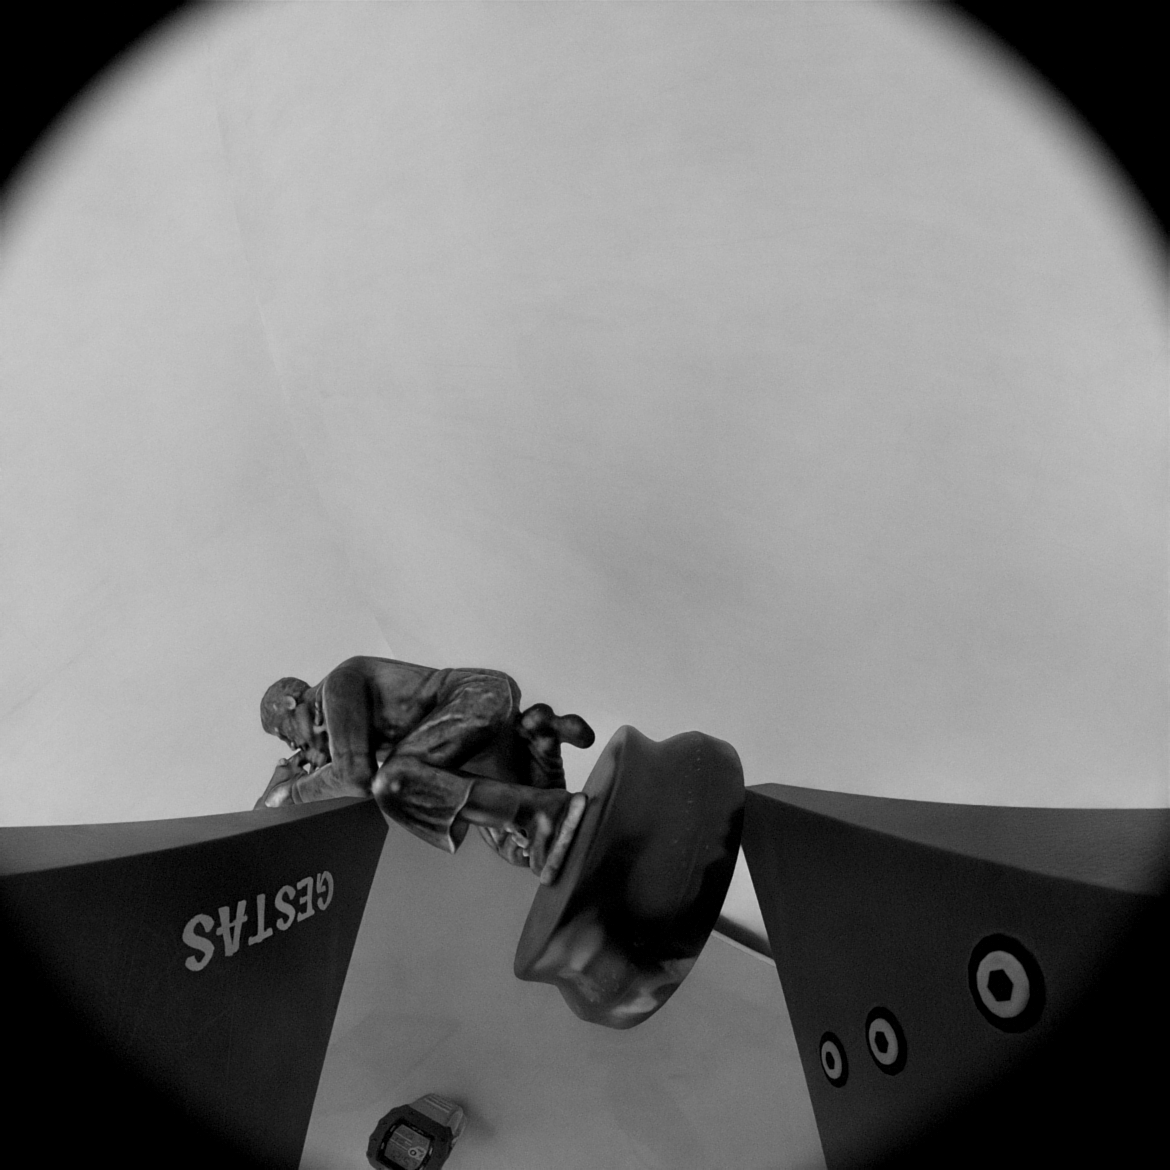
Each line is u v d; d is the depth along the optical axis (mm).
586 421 127
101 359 159
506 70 73
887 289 63
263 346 236
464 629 259
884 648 103
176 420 208
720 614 134
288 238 166
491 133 87
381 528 260
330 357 197
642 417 115
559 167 85
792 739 142
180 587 237
